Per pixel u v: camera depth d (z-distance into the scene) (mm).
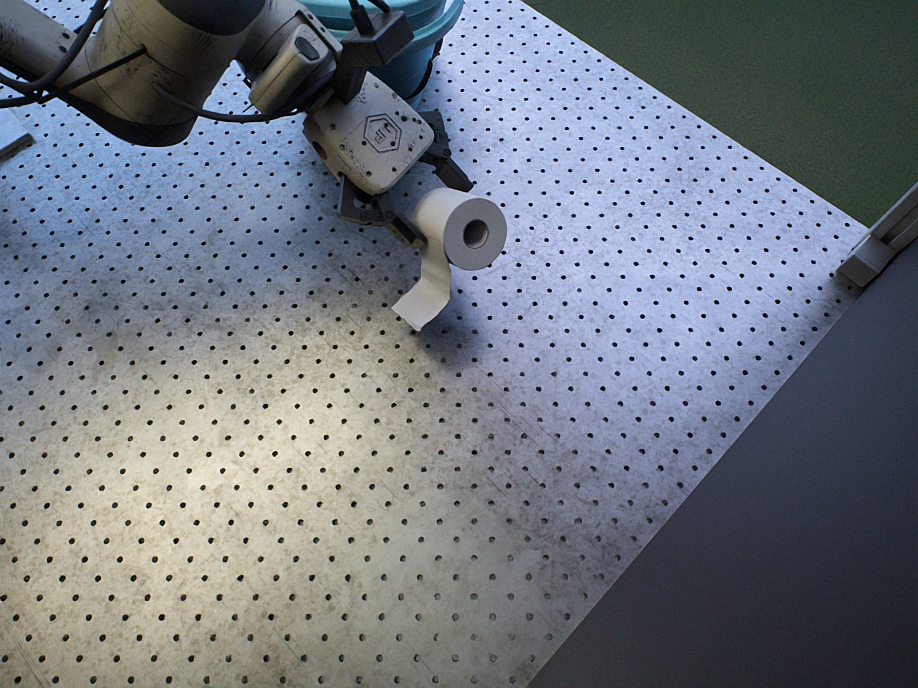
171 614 607
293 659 590
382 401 693
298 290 752
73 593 616
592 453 665
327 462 666
